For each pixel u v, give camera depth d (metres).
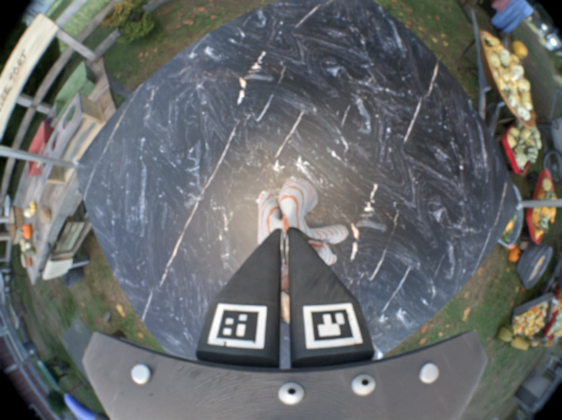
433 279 0.536
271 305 0.070
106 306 1.523
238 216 0.567
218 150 0.572
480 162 0.530
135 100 0.594
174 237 0.576
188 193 0.575
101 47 1.423
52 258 0.838
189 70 0.584
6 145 1.177
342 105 0.558
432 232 0.539
